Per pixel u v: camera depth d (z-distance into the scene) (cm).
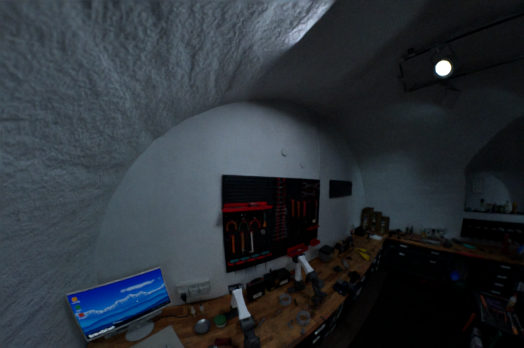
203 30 25.4
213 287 88.8
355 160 237.6
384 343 54.7
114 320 27.4
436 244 107.1
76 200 25.9
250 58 54.0
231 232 97.3
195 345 41.2
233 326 60.3
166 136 74.7
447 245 88.1
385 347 50.2
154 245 68.5
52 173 13.3
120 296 35.9
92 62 10.5
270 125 121.2
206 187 90.6
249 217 105.8
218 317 63.1
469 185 90.7
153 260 66.7
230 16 24.3
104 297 28.9
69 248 23.3
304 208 136.7
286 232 127.8
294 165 137.0
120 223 56.7
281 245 123.9
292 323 63.4
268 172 119.5
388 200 220.7
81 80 10.8
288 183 125.3
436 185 125.3
